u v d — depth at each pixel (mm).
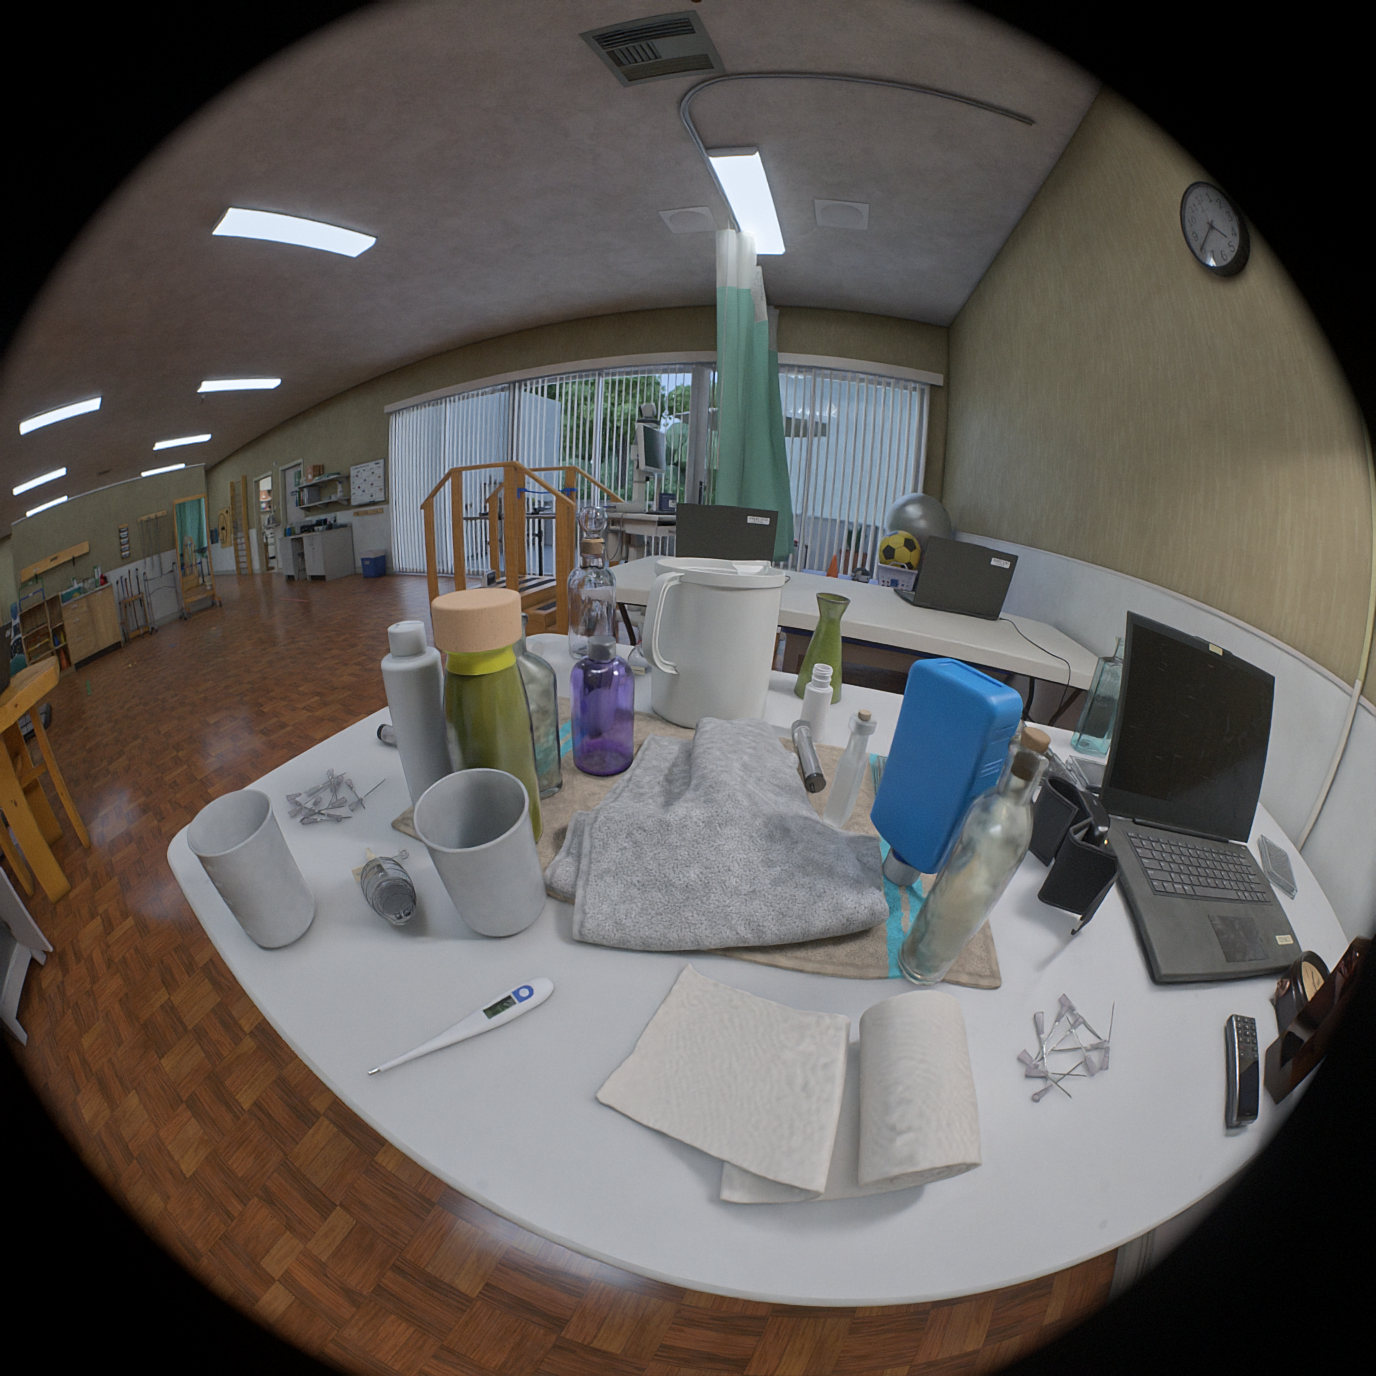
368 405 4976
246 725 1798
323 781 400
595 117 908
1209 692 294
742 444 2672
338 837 332
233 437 5333
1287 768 269
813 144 1016
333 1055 163
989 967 238
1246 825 245
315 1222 234
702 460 4135
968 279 1896
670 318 3591
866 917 264
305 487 5874
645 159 1291
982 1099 153
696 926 269
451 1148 136
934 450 3359
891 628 1103
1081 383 1061
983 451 2371
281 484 6173
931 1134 110
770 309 3142
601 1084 187
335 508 5863
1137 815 340
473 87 525
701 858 297
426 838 245
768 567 596
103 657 2632
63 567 1876
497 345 4168
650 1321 225
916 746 291
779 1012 218
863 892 274
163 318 1026
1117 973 198
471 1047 196
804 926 263
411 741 330
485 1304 208
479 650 268
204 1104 323
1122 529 975
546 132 982
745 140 1076
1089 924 252
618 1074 191
